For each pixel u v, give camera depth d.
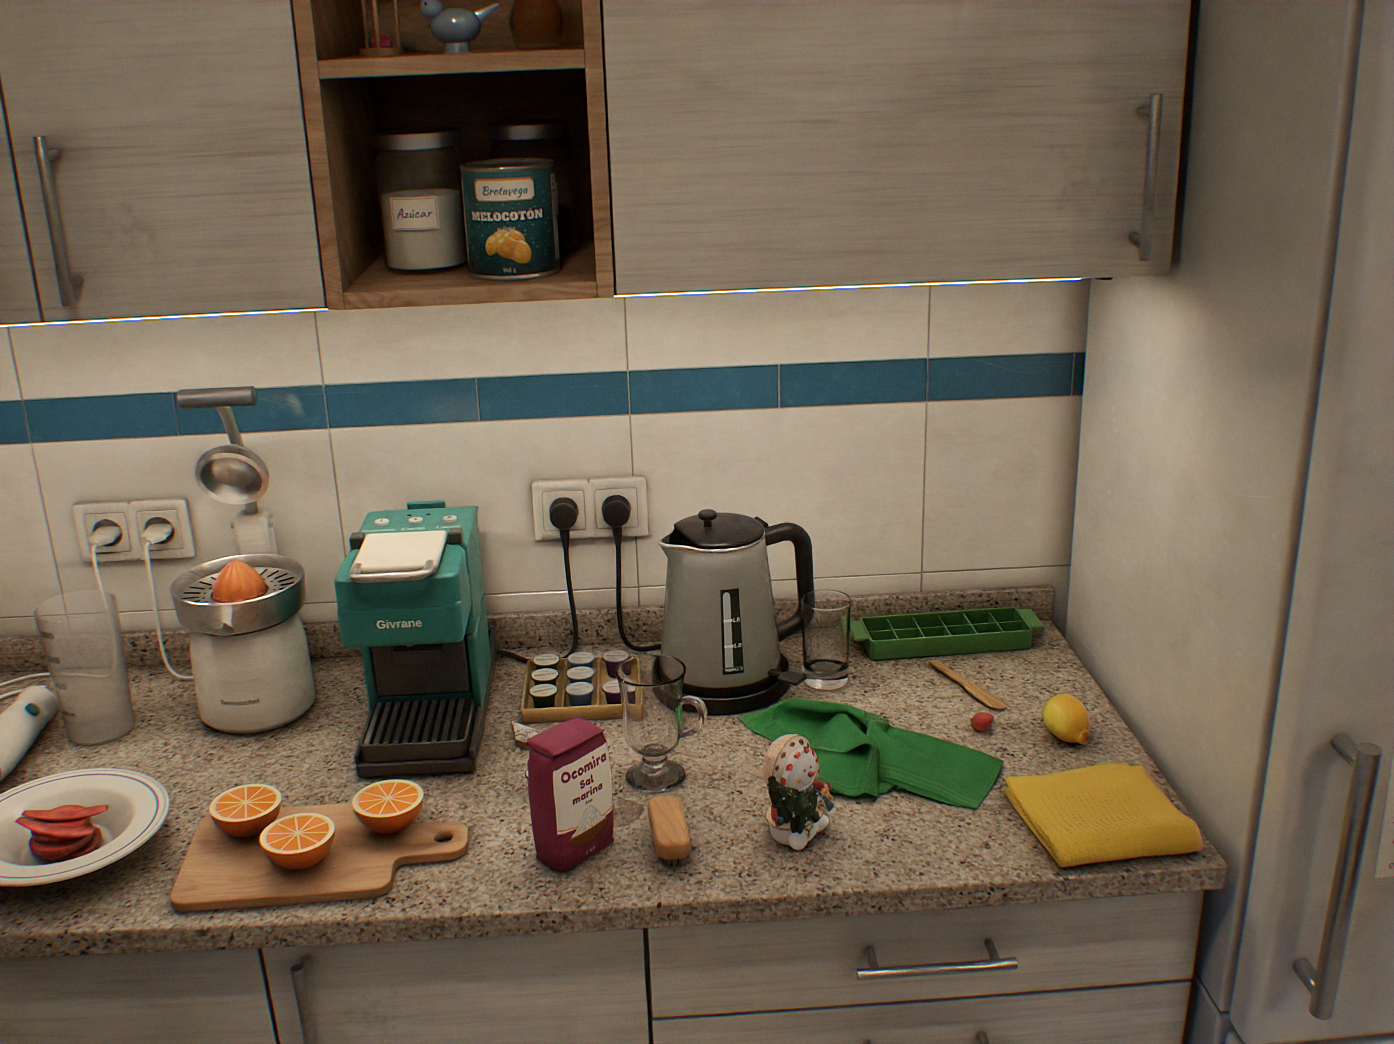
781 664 1.790
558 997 1.423
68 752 1.654
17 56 1.298
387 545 1.555
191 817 1.509
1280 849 1.296
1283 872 1.303
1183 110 1.428
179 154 1.341
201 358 1.745
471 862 1.416
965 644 1.833
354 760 1.621
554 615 1.885
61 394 1.751
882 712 1.695
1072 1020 1.475
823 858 1.405
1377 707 1.243
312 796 1.546
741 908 1.348
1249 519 1.326
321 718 1.722
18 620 1.858
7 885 1.327
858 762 1.553
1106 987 1.465
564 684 1.754
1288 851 1.294
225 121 1.333
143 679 1.839
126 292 1.386
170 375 1.751
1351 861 1.230
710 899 1.345
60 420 1.763
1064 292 1.781
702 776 1.565
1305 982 1.317
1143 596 1.621
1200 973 1.490
